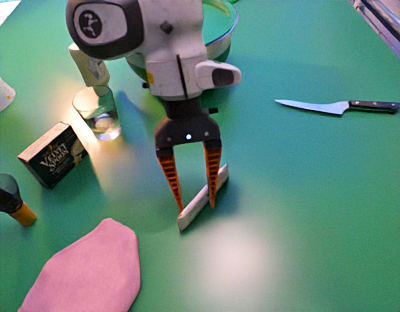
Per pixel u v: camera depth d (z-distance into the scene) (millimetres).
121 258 477
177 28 362
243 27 972
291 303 433
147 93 786
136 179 604
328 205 530
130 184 597
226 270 472
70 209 570
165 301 449
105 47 371
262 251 487
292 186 562
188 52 377
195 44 382
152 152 648
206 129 443
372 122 651
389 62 786
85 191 595
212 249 496
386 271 451
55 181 605
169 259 491
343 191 546
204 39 663
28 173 639
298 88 747
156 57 379
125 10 347
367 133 632
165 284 466
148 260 493
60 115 757
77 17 361
